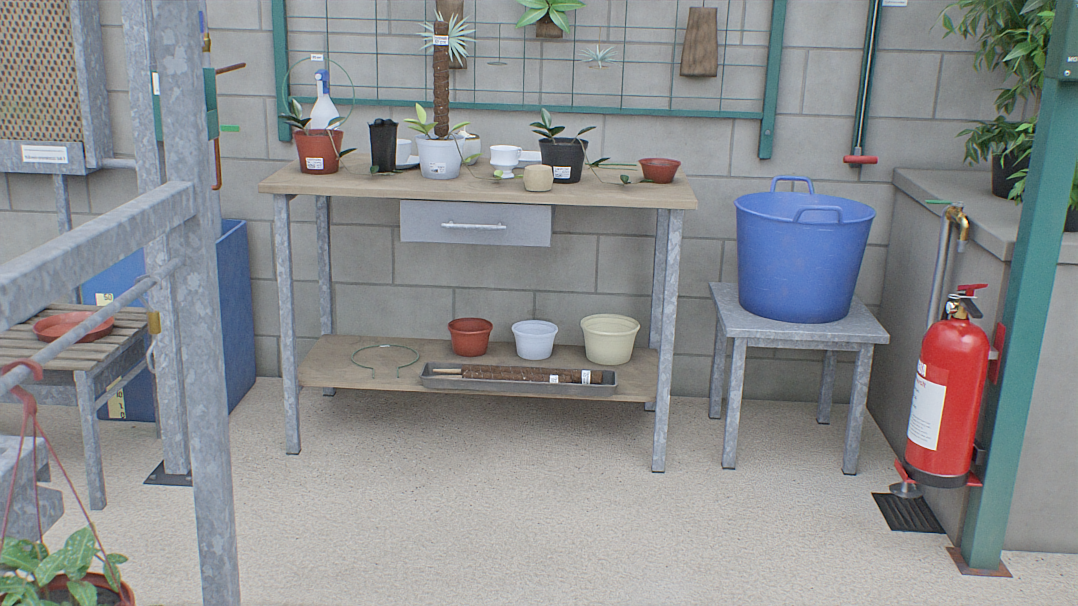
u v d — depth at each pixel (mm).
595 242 3281
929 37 3030
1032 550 2551
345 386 2907
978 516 2423
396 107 3183
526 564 2435
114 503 2657
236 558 1399
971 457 2426
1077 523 2521
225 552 1360
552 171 2769
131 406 3109
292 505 2670
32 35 3077
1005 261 2329
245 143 3245
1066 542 2539
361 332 3422
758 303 2861
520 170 2948
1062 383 2412
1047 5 2425
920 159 3142
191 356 1275
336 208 3294
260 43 3145
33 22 3064
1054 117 2129
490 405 3315
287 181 2710
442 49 2737
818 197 3034
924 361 2348
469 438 3078
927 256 2850
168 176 1205
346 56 3143
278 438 3044
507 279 3336
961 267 2593
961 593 2370
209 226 1243
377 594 2303
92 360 2551
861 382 2826
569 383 2836
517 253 3307
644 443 3078
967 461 2382
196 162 1198
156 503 2662
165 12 1146
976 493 2437
